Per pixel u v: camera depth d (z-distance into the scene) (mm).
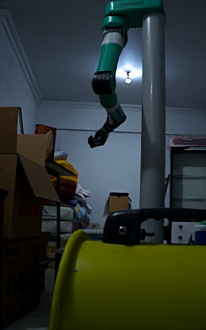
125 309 536
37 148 1755
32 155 1747
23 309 1434
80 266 599
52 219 3621
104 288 561
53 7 3524
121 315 532
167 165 6545
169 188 6474
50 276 2567
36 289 1599
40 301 1742
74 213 4886
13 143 1340
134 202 6417
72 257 620
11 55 4281
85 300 551
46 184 1567
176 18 3617
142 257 612
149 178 1638
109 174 6492
